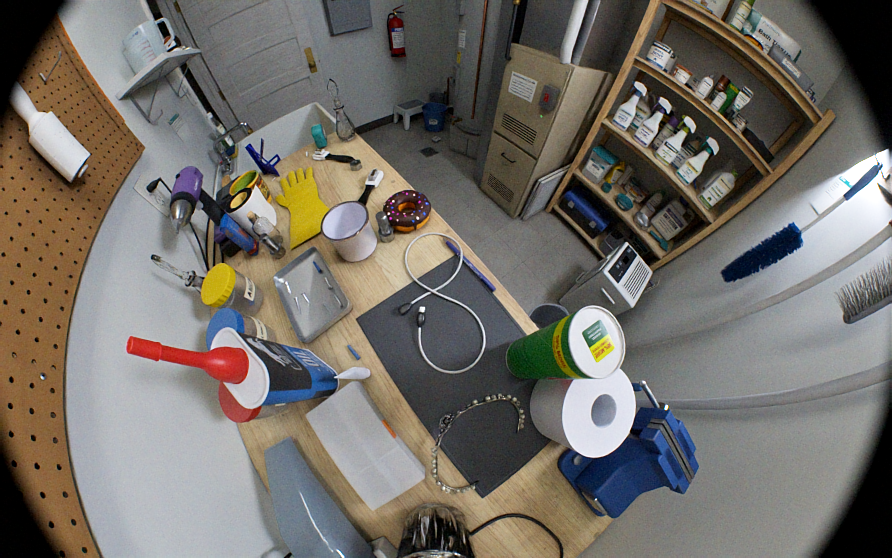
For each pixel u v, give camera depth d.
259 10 0.527
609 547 0.150
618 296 0.837
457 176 1.764
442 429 0.260
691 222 0.854
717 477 0.100
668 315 0.598
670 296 0.675
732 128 0.295
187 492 0.098
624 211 1.071
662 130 0.668
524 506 0.223
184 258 0.312
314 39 1.022
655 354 0.514
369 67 1.511
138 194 0.189
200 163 0.473
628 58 0.498
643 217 1.030
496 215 1.587
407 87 1.916
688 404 0.231
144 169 0.205
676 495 0.141
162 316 0.207
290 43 0.866
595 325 0.163
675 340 0.466
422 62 1.726
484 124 1.271
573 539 0.185
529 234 1.523
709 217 0.584
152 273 0.208
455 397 0.296
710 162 0.593
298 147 0.966
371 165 0.504
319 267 0.381
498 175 1.414
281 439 0.256
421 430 0.277
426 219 0.405
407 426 0.279
